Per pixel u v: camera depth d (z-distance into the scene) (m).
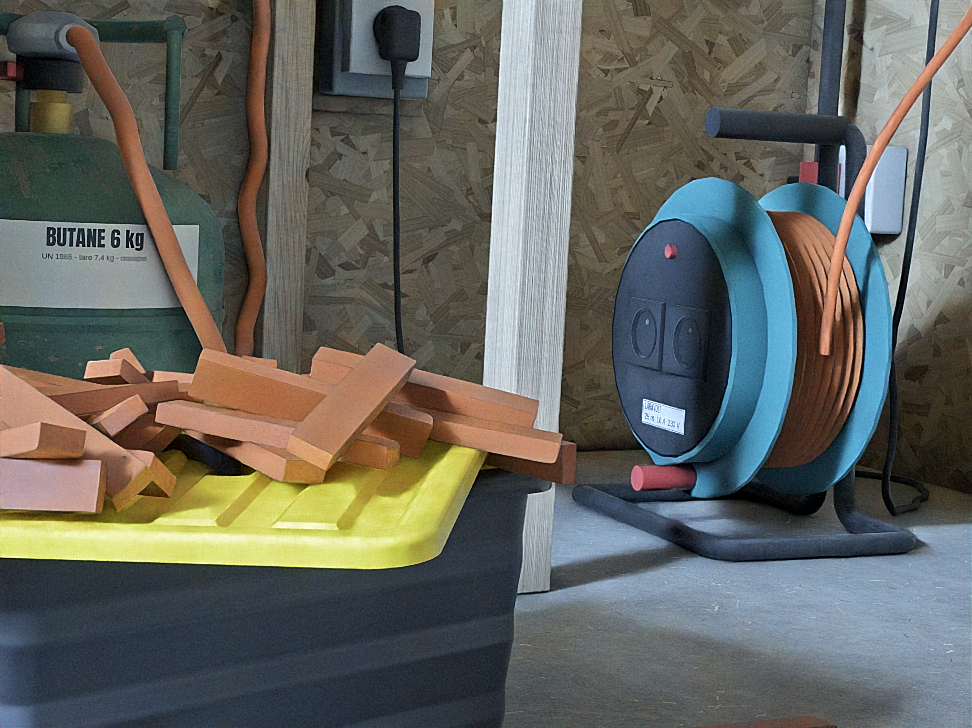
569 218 1.235
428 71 1.687
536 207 1.221
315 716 0.805
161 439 0.762
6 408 0.694
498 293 1.246
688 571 1.354
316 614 0.796
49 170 1.224
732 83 1.941
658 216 1.565
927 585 1.350
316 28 1.690
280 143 1.633
